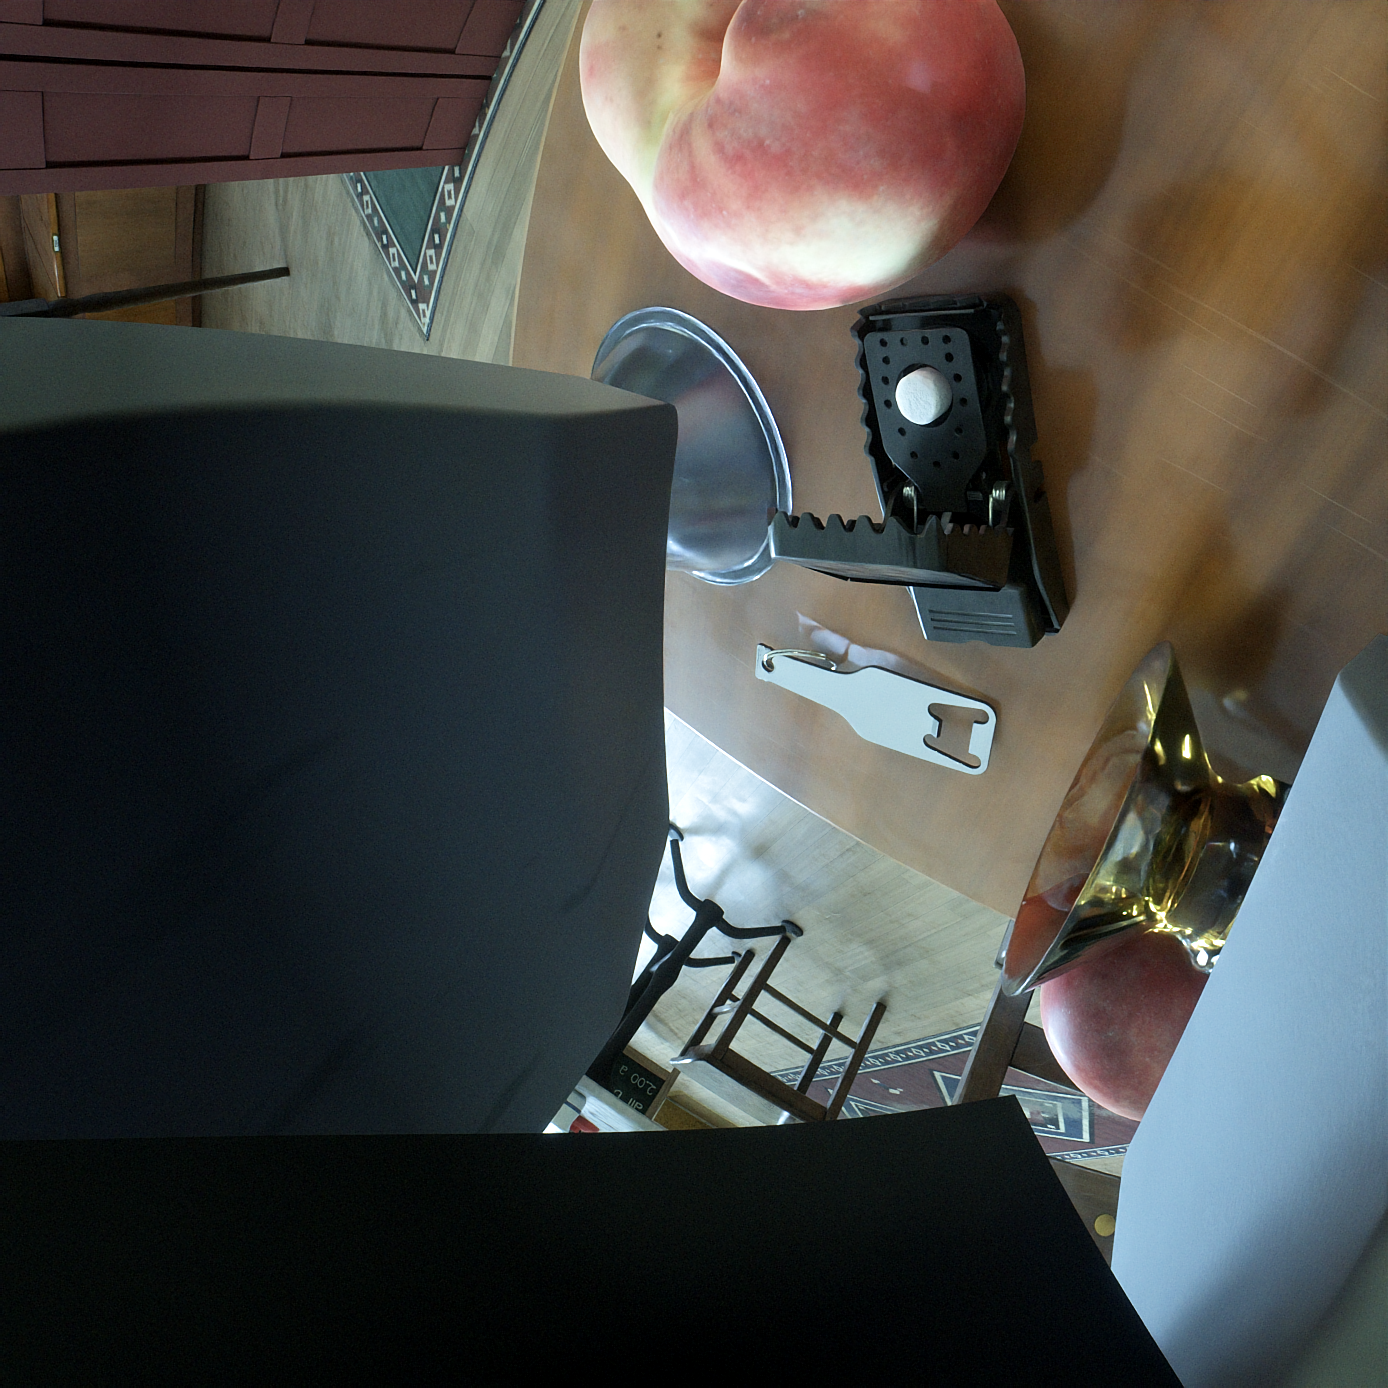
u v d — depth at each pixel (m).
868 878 1.280
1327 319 0.173
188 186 0.729
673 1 0.084
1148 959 0.181
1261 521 0.187
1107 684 0.202
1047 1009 0.173
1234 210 0.166
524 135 0.833
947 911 1.297
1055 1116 1.676
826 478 0.186
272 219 0.838
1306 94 0.159
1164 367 0.176
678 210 0.089
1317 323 0.173
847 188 0.097
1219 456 0.182
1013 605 0.175
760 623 0.201
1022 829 0.223
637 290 0.170
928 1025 1.503
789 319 0.173
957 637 0.178
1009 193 0.165
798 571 0.195
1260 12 0.154
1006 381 0.164
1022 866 0.229
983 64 0.109
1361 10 0.154
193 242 0.810
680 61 0.089
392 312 0.918
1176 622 0.196
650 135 0.088
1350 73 0.157
